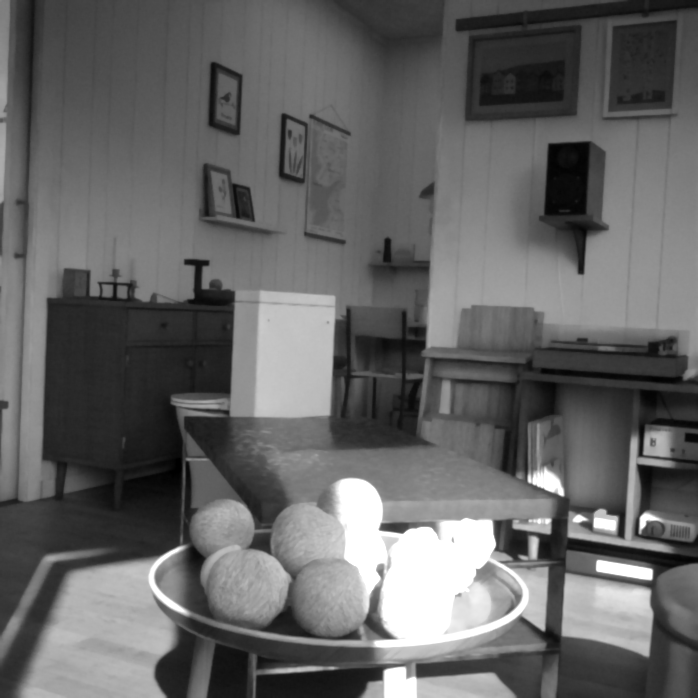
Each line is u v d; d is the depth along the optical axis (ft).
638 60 9.709
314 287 17.451
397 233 19.628
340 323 18.563
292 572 3.237
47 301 11.100
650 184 9.748
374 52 19.202
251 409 9.625
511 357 9.989
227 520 3.792
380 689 6.052
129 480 12.723
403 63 19.497
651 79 9.657
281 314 9.765
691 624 4.057
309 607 2.994
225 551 3.348
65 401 11.020
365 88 18.919
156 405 11.242
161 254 13.159
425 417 10.331
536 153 10.304
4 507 10.730
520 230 10.403
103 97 11.862
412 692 4.064
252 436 7.617
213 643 3.657
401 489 5.618
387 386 19.802
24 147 10.885
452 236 10.779
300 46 16.385
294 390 9.983
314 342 10.162
